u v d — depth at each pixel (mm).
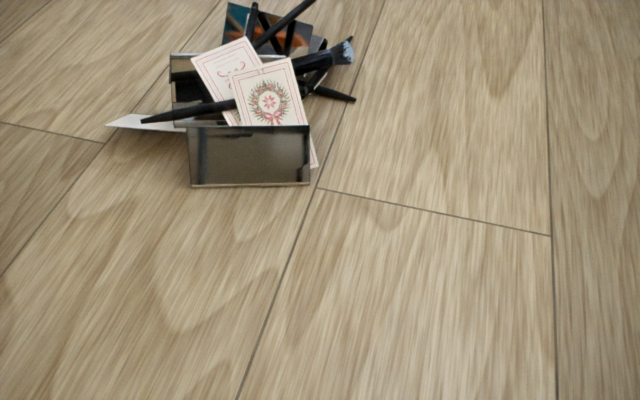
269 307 373
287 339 357
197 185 443
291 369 343
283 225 423
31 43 582
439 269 399
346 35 614
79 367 340
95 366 341
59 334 355
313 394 333
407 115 520
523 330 368
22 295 373
